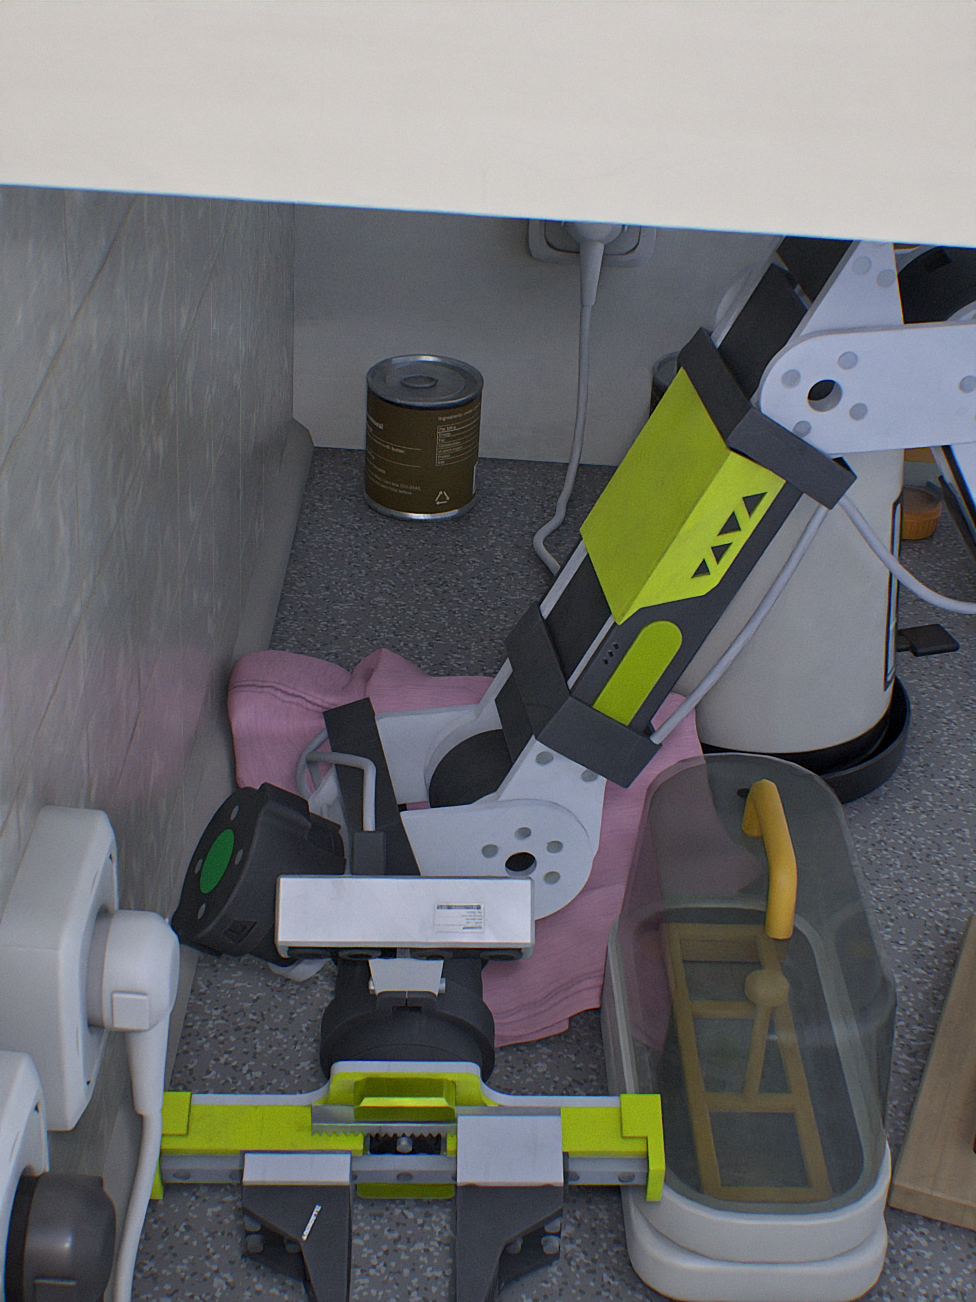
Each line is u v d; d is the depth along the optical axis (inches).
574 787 32.58
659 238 57.51
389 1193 33.07
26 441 26.80
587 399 58.60
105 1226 24.56
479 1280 30.45
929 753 49.53
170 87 15.75
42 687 28.74
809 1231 34.49
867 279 29.07
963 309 29.72
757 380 30.15
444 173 16.01
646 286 58.19
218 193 16.14
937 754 49.51
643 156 15.90
